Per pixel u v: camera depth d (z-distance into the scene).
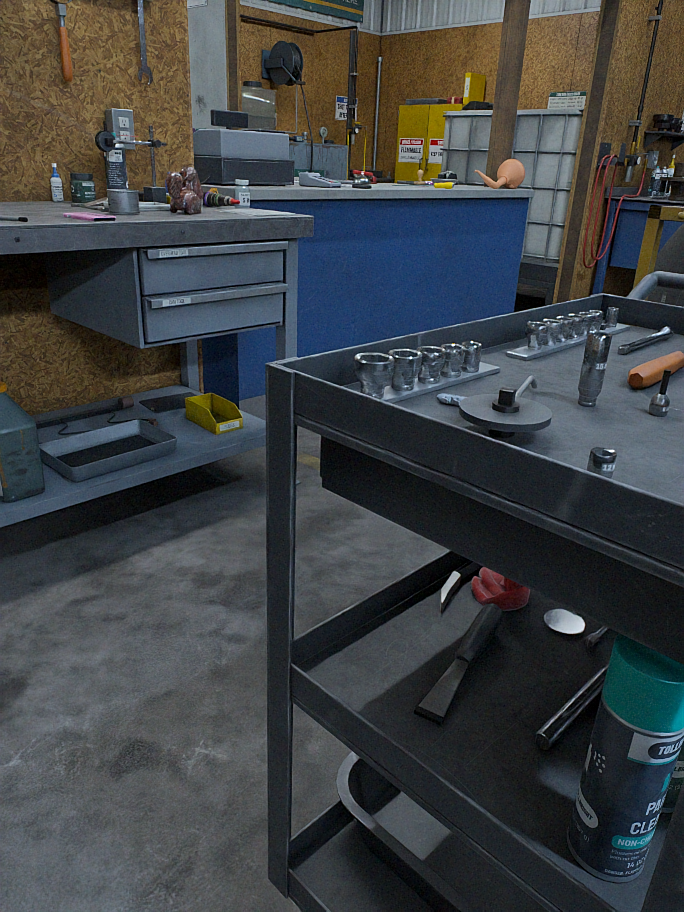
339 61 7.918
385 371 0.649
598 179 4.592
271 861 0.915
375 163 8.638
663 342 0.972
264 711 1.428
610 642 0.884
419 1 7.758
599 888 0.580
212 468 2.521
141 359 2.594
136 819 1.185
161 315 1.842
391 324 3.292
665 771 0.536
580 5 6.579
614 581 0.510
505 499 0.497
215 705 1.438
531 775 0.685
